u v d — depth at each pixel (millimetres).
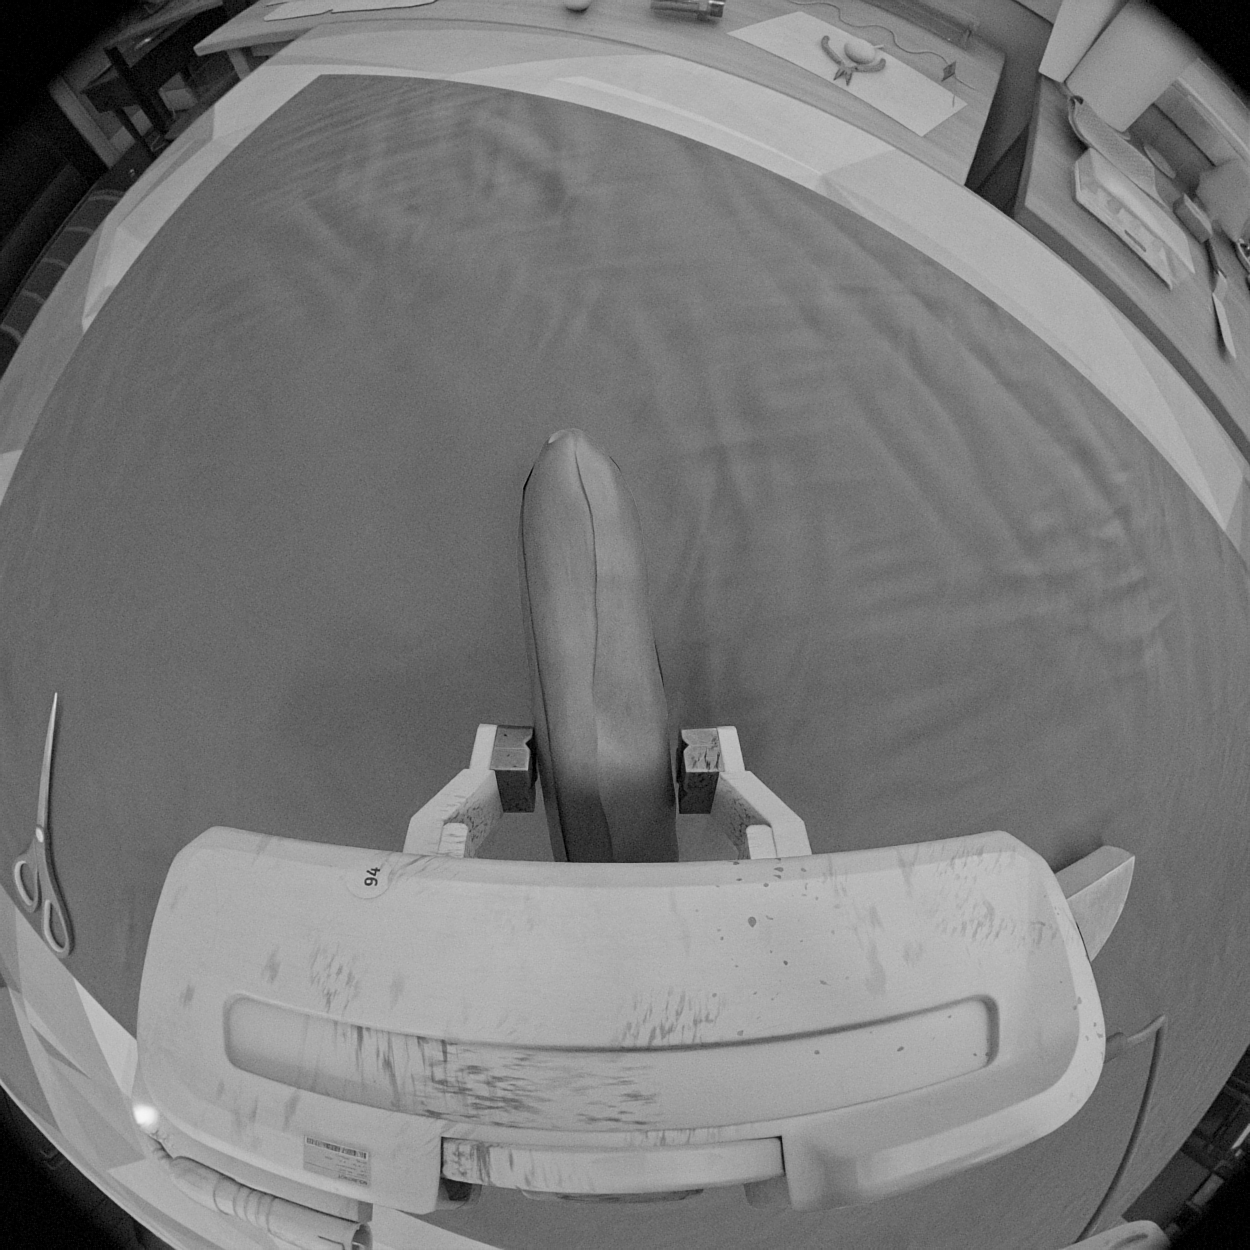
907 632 265
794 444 268
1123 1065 259
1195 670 282
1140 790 272
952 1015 84
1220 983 271
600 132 277
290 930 89
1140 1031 79
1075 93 368
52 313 241
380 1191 53
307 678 244
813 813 256
